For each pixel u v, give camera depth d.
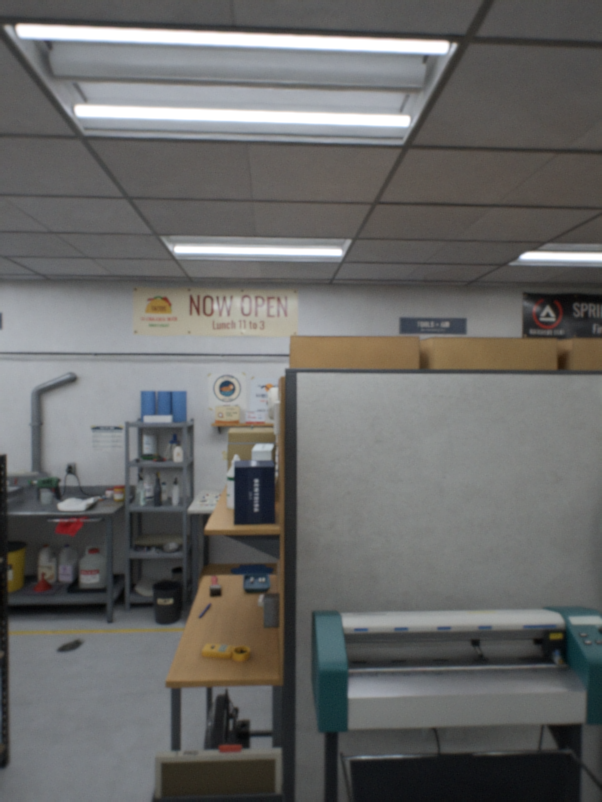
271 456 2.030
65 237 3.187
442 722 1.543
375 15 1.271
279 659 1.694
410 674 1.602
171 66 1.567
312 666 1.733
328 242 3.436
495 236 3.121
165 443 4.547
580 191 2.410
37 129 1.842
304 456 2.041
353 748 2.079
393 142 1.939
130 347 4.512
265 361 4.575
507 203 2.572
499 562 2.092
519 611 1.762
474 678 1.590
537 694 1.556
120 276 4.304
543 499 2.095
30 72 1.502
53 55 1.542
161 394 4.366
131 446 4.533
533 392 2.082
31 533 4.507
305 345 2.136
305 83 1.611
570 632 1.648
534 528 2.096
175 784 1.589
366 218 2.790
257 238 3.400
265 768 1.602
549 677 1.600
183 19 1.288
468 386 2.068
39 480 4.145
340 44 1.428
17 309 4.455
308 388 2.035
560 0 1.216
